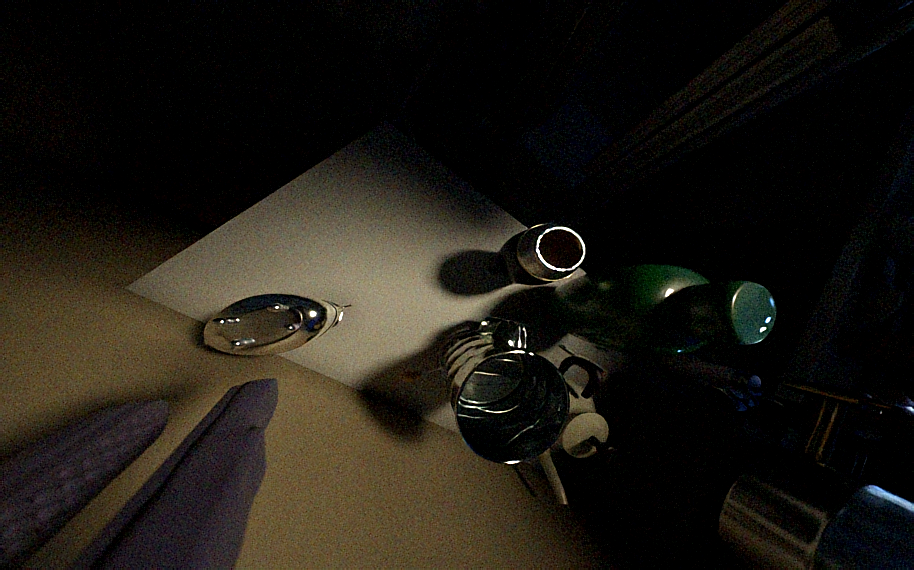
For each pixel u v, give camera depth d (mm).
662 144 352
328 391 222
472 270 301
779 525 167
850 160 782
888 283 435
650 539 204
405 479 169
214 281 221
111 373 127
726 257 754
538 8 980
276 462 129
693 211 1230
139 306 191
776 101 318
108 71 383
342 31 582
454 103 1181
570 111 633
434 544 134
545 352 330
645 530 210
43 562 66
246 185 493
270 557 92
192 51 431
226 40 451
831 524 155
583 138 644
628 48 1575
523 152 602
